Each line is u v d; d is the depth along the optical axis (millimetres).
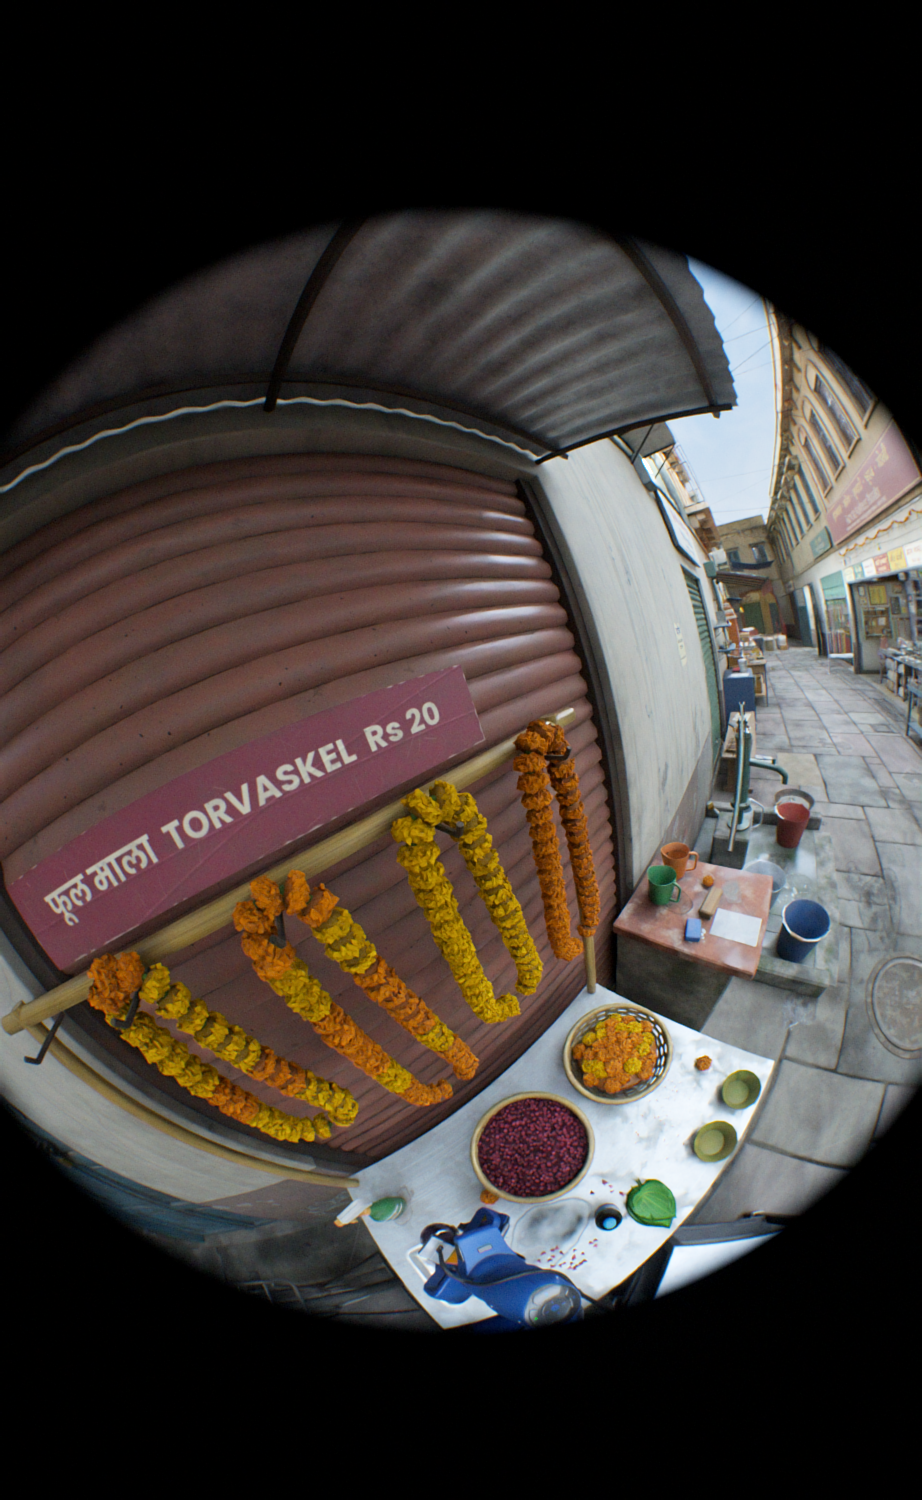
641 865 1053
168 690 286
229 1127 234
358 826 322
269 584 344
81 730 203
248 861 266
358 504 401
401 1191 271
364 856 464
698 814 1832
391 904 499
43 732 160
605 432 408
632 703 895
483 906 625
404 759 370
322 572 388
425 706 382
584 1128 340
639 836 1000
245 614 342
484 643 600
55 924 113
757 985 759
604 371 203
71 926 128
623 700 849
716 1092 283
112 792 244
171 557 254
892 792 789
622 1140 294
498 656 606
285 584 358
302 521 358
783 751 2222
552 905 457
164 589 253
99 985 98
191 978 290
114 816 177
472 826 328
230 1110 144
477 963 346
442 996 570
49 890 115
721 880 840
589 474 807
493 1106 458
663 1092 365
